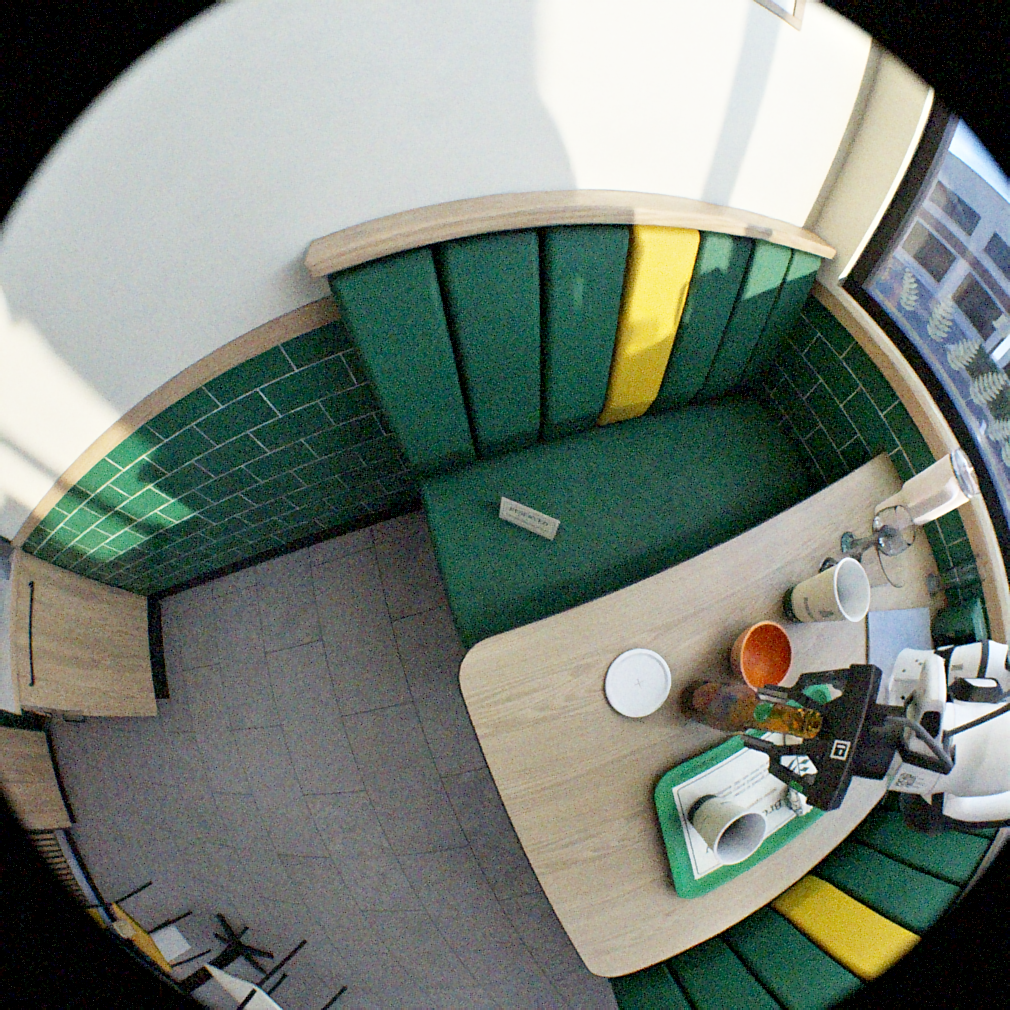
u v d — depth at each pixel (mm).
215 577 1159
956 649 234
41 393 191
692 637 429
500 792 351
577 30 139
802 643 414
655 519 802
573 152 350
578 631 437
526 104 261
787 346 795
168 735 851
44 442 255
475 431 743
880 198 258
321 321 487
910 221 243
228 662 1040
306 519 1065
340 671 1067
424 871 766
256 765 880
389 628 1136
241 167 202
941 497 293
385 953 531
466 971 515
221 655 1048
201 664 1021
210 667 1021
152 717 868
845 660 394
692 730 377
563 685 409
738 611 441
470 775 940
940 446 391
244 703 981
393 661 1091
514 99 251
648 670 410
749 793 324
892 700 332
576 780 358
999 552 248
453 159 326
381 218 360
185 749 843
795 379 816
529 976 505
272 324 444
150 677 863
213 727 916
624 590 458
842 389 658
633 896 270
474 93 232
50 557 455
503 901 717
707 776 345
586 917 257
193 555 944
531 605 732
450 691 1056
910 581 438
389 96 204
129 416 396
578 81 228
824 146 257
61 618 462
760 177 385
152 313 295
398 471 1025
